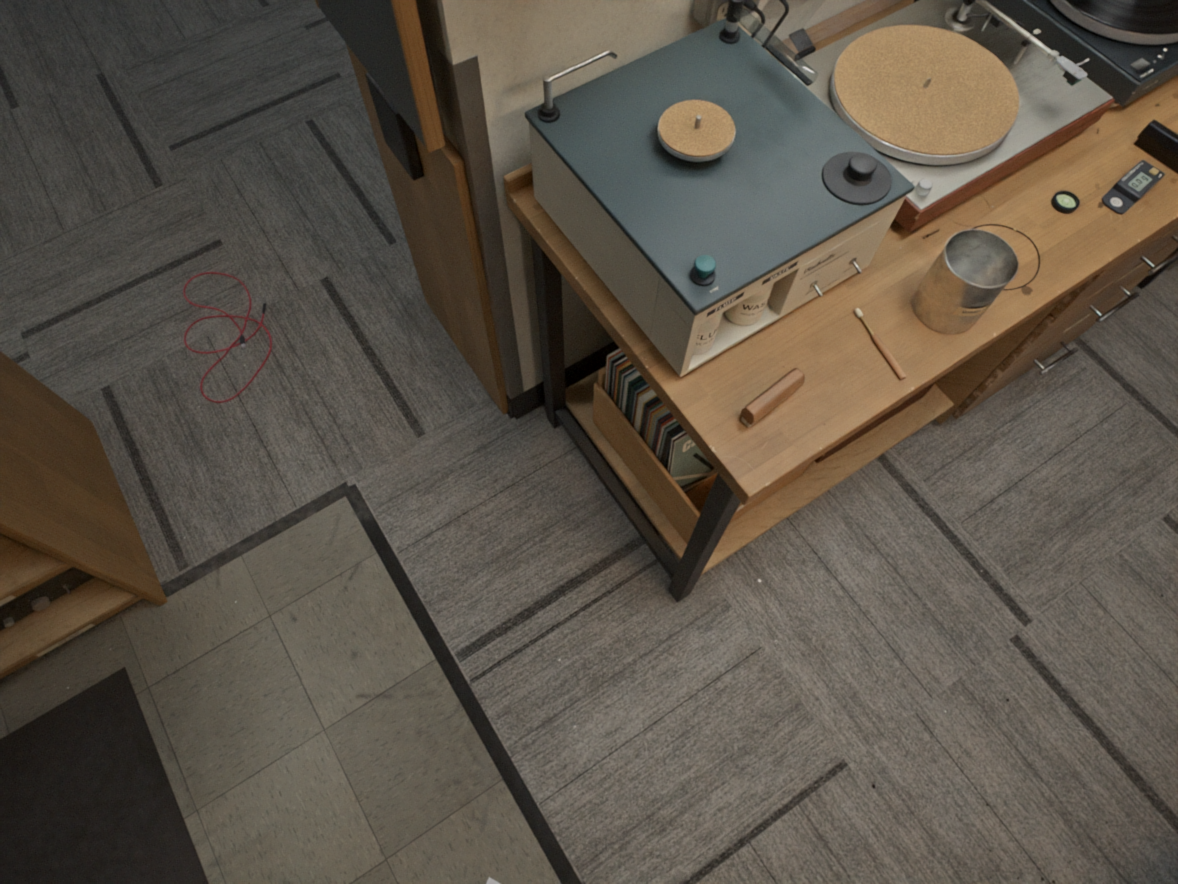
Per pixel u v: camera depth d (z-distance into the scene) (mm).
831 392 1112
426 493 1971
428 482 1984
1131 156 1298
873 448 1878
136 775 1693
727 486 1178
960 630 1810
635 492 1836
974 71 1250
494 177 1290
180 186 2419
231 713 1749
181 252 2308
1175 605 1829
